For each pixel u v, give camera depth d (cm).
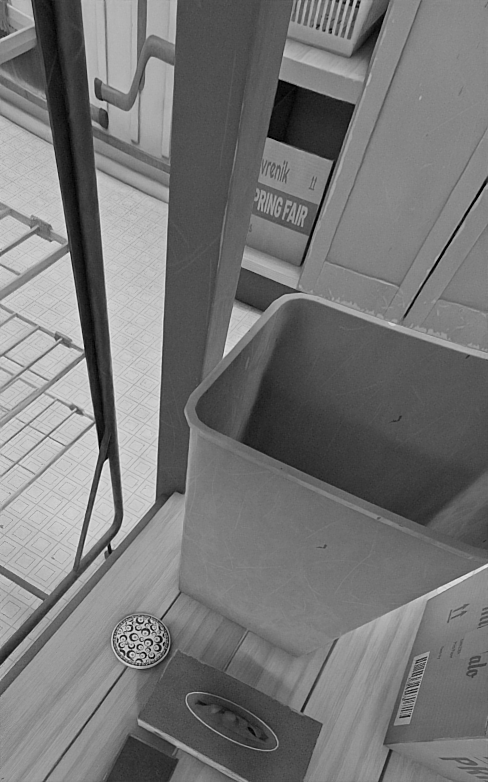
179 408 44.5
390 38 78.9
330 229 97.2
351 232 96.2
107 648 45.5
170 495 58.3
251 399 35.1
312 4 85.9
